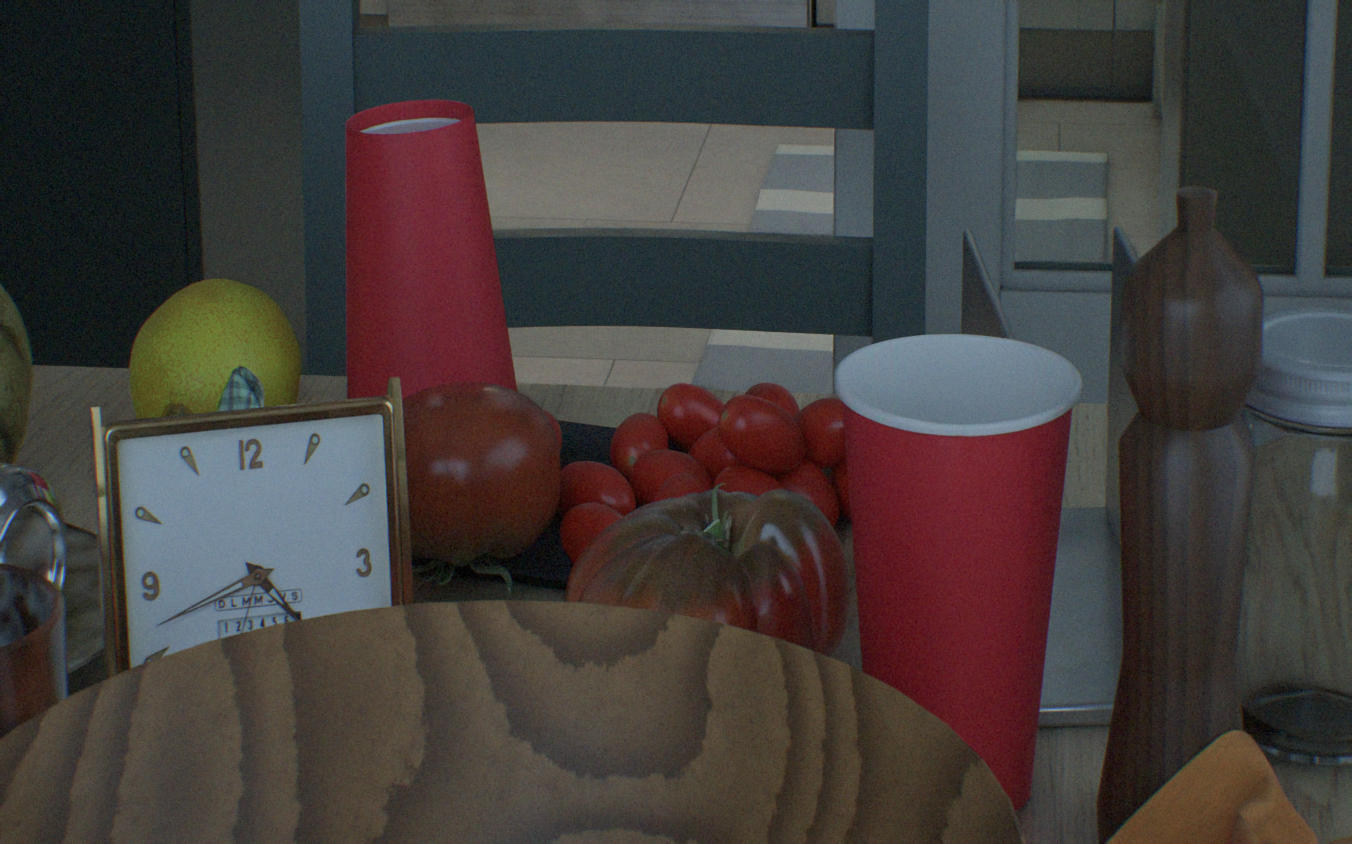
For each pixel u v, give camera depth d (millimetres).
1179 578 1046
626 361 4137
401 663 932
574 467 1345
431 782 931
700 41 1940
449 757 932
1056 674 1201
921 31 1915
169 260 3559
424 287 1393
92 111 3525
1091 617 1250
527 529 1278
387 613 933
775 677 908
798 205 4761
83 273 3576
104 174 3542
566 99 1956
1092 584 1280
